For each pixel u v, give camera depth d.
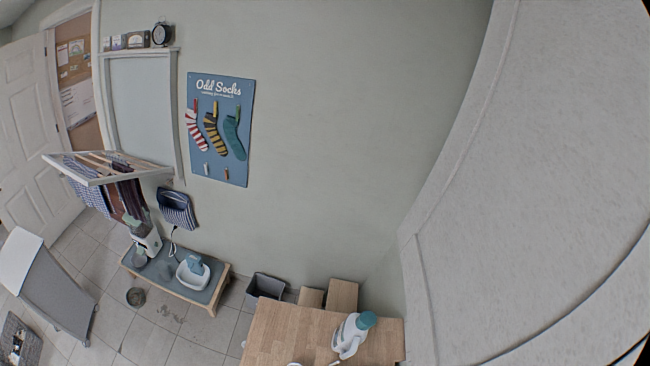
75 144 1.618
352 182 1.087
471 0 0.547
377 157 0.997
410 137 0.921
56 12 0.552
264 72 0.850
